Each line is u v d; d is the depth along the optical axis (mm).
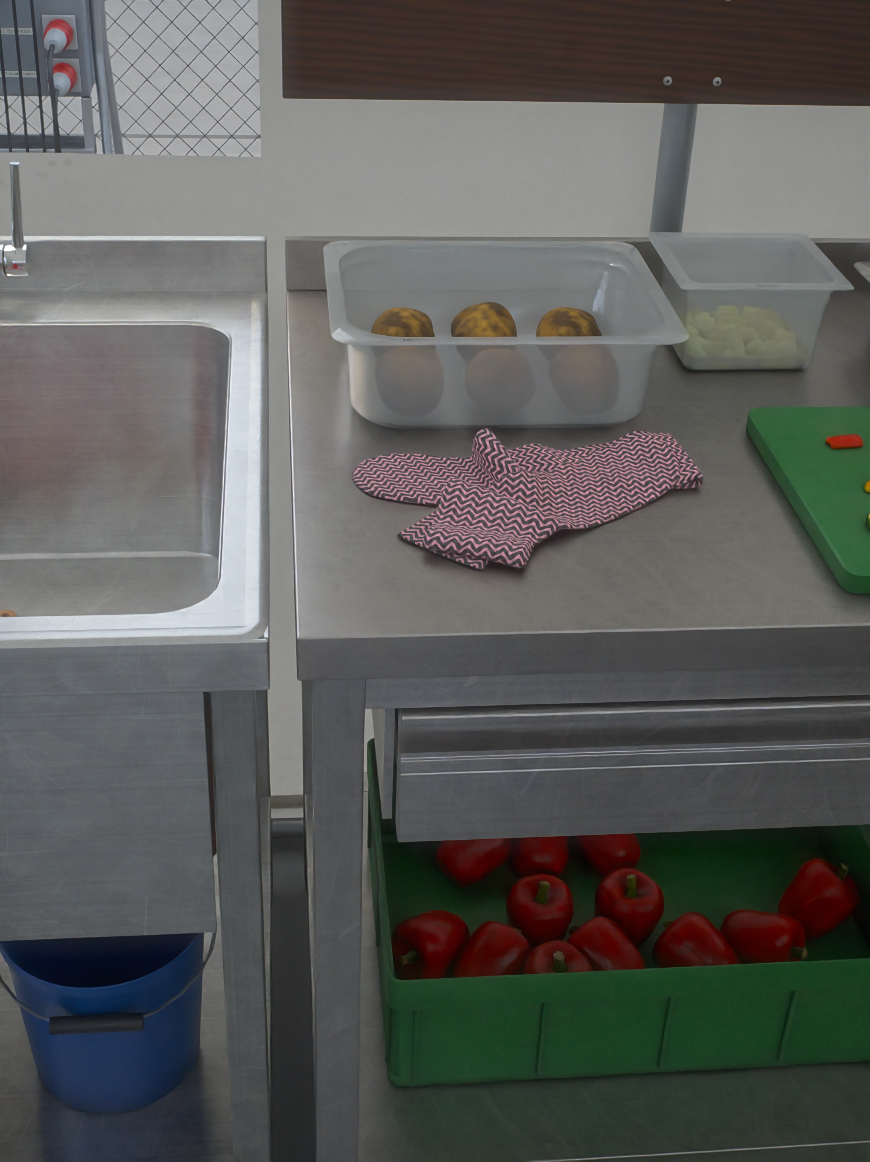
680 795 1222
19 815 1165
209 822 1187
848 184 1785
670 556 1211
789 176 1772
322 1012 1324
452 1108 1585
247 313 1614
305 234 1755
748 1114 1592
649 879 1764
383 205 1747
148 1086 1556
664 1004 1575
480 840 1835
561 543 1222
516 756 1183
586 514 1256
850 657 1152
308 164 1712
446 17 1578
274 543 1975
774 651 1141
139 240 1624
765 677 1175
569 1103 1596
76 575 1678
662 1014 1583
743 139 1741
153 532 1709
